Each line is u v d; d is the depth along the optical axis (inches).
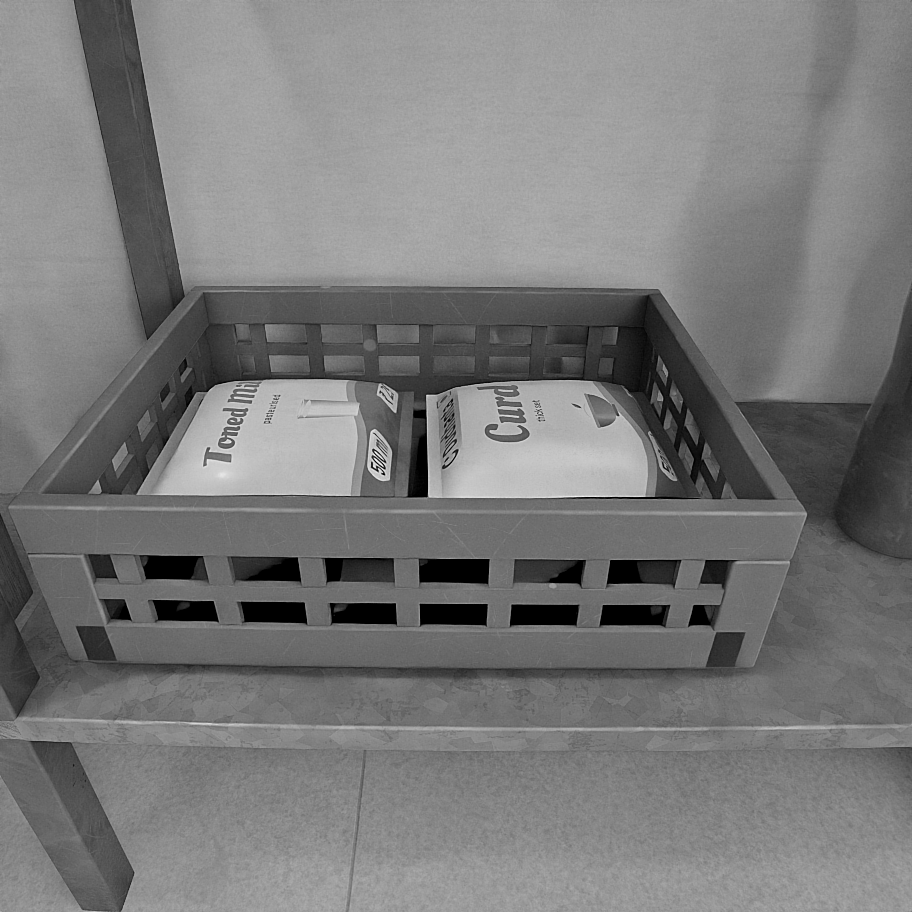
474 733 14.91
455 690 15.66
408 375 24.69
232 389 19.80
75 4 18.83
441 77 21.25
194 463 17.23
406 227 23.71
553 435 17.81
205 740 15.14
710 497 21.63
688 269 24.39
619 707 15.29
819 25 20.33
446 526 13.44
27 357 26.31
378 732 14.91
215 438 17.70
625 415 18.71
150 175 21.49
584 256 24.19
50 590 14.43
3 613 14.47
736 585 14.22
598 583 14.30
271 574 18.03
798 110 21.61
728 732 14.89
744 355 26.11
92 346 26.06
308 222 23.63
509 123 21.94
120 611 16.90
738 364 26.31
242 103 21.65
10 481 29.38
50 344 26.02
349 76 21.25
